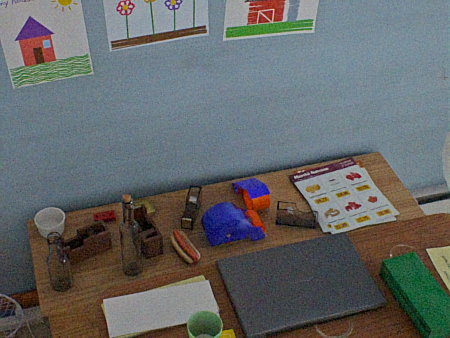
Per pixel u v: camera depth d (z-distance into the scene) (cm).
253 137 233.4
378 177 241.7
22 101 198.2
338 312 159.6
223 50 207.9
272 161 243.1
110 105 208.1
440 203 276.6
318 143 244.4
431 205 275.7
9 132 203.4
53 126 206.7
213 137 228.1
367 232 181.2
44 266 208.9
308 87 226.9
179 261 211.7
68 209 228.8
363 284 165.8
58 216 220.6
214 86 215.2
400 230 182.0
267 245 217.4
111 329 156.0
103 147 217.2
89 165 220.0
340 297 162.8
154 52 201.2
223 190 234.9
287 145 240.4
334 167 243.6
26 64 191.3
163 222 223.4
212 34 203.2
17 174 213.8
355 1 211.1
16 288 244.5
